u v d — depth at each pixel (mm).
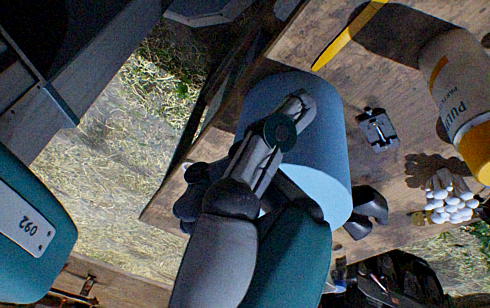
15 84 425
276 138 119
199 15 994
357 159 563
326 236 113
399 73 423
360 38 395
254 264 101
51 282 269
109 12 611
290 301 100
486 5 345
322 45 410
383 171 577
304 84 423
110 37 612
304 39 408
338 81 448
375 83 441
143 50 1412
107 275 4166
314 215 115
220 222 103
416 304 2099
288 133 122
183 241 2942
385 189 616
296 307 101
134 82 1563
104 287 4665
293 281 102
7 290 231
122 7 651
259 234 110
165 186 734
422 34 379
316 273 108
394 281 2118
